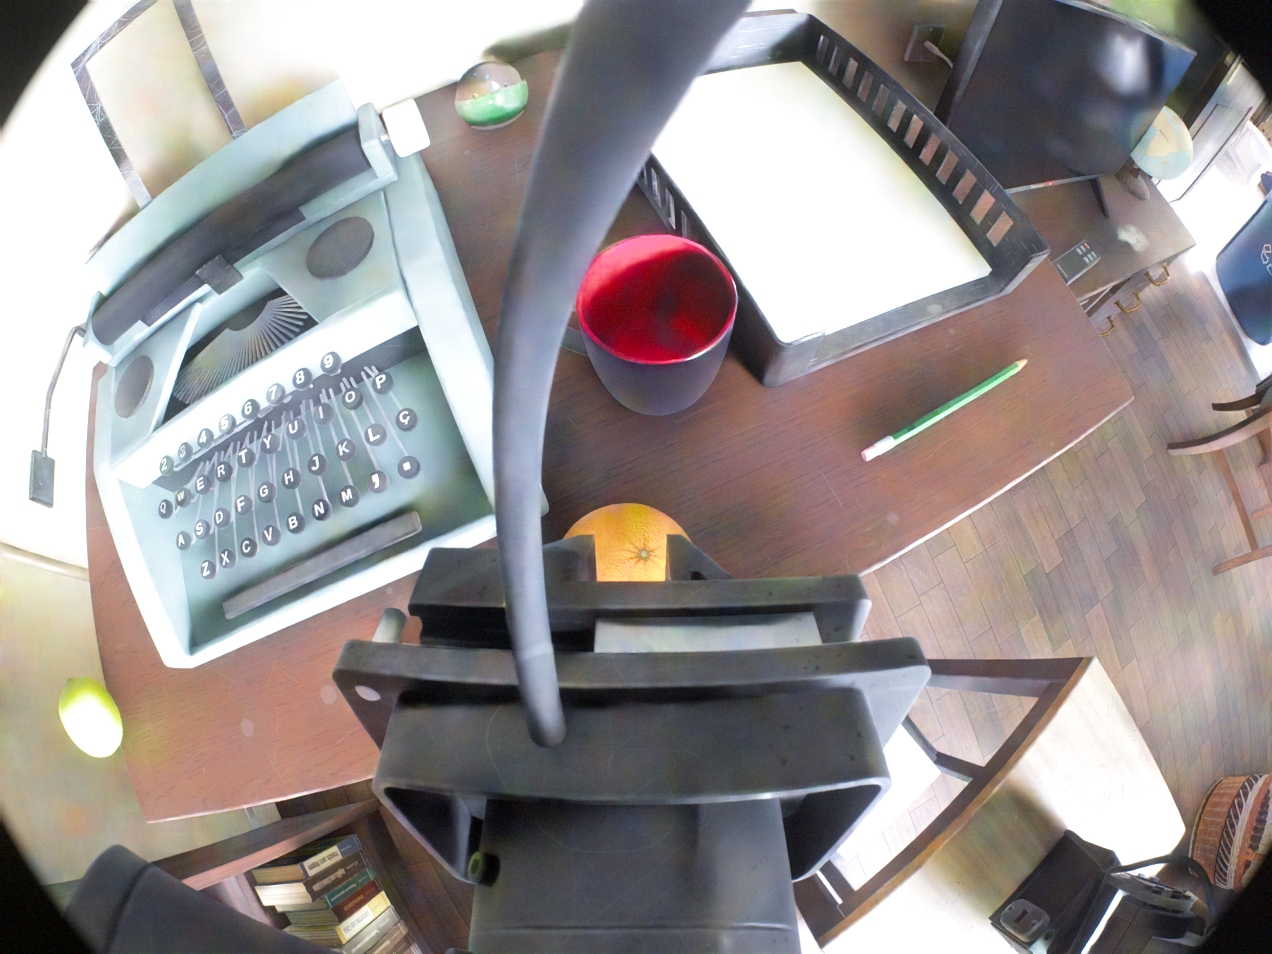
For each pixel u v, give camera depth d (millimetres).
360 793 989
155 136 325
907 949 274
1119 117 559
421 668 85
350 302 274
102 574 330
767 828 78
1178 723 919
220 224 263
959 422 346
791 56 459
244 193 265
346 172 284
